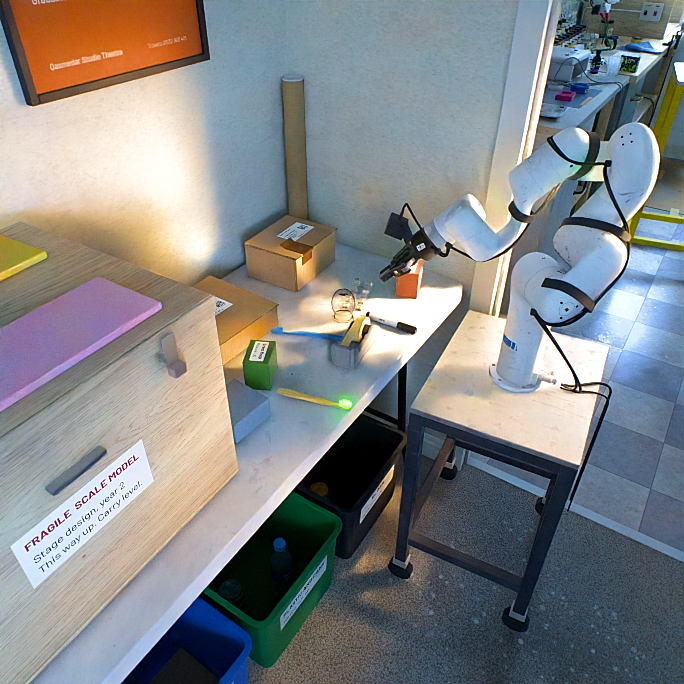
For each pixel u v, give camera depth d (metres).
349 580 1.714
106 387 0.724
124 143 1.249
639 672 1.516
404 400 1.787
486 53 1.310
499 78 1.322
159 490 0.894
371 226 1.728
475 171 1.464
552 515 1.293
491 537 1.830
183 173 1.415
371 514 1.788
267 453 1.123
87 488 0.761
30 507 0.692
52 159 1.126
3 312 0.810
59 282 0.873
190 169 1.430
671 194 3.920
